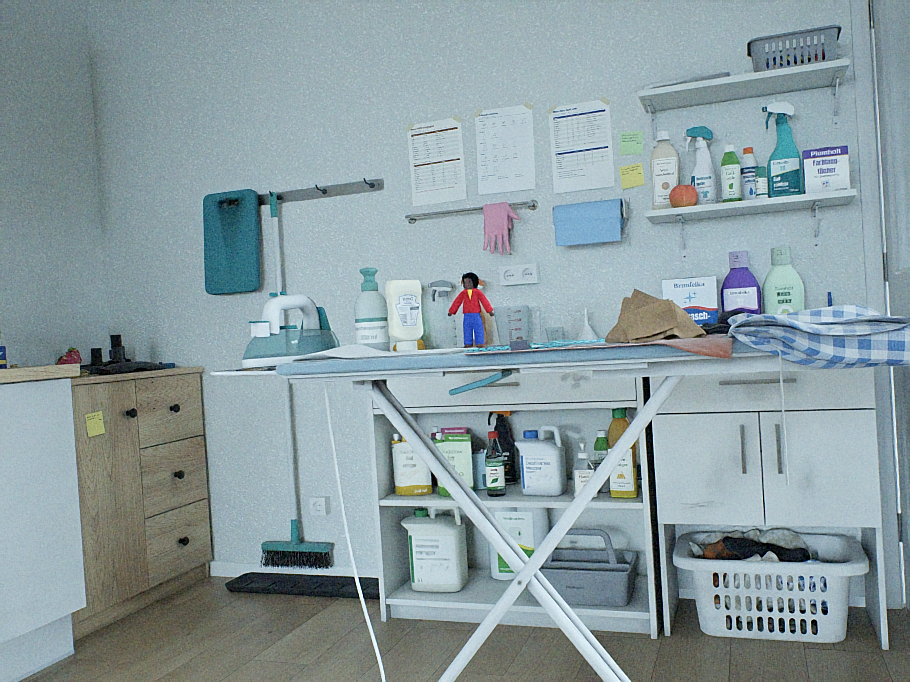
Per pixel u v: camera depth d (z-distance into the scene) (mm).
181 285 3347
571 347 1277
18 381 2307
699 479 2340
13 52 3096
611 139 2752
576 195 2798
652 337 1252
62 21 3331
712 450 2325
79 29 3416
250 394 3255
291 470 3136
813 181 2389
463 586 2726
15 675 2363
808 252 2564
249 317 3245
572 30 2784
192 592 3126
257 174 3211
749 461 2293
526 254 2863
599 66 2758
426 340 2999
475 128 2909
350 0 3053
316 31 3104
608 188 2762
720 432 2316
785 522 2267
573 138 2794
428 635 2529
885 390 2494
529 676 2185
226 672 2339
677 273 2697
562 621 1407
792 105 2564
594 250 2785
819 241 2552
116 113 3425
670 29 2678
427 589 2712
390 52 3007
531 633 2492
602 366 1250
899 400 2410
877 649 2218
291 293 3178
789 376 2251
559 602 1446
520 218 2866
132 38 3385
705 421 2329
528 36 2835
